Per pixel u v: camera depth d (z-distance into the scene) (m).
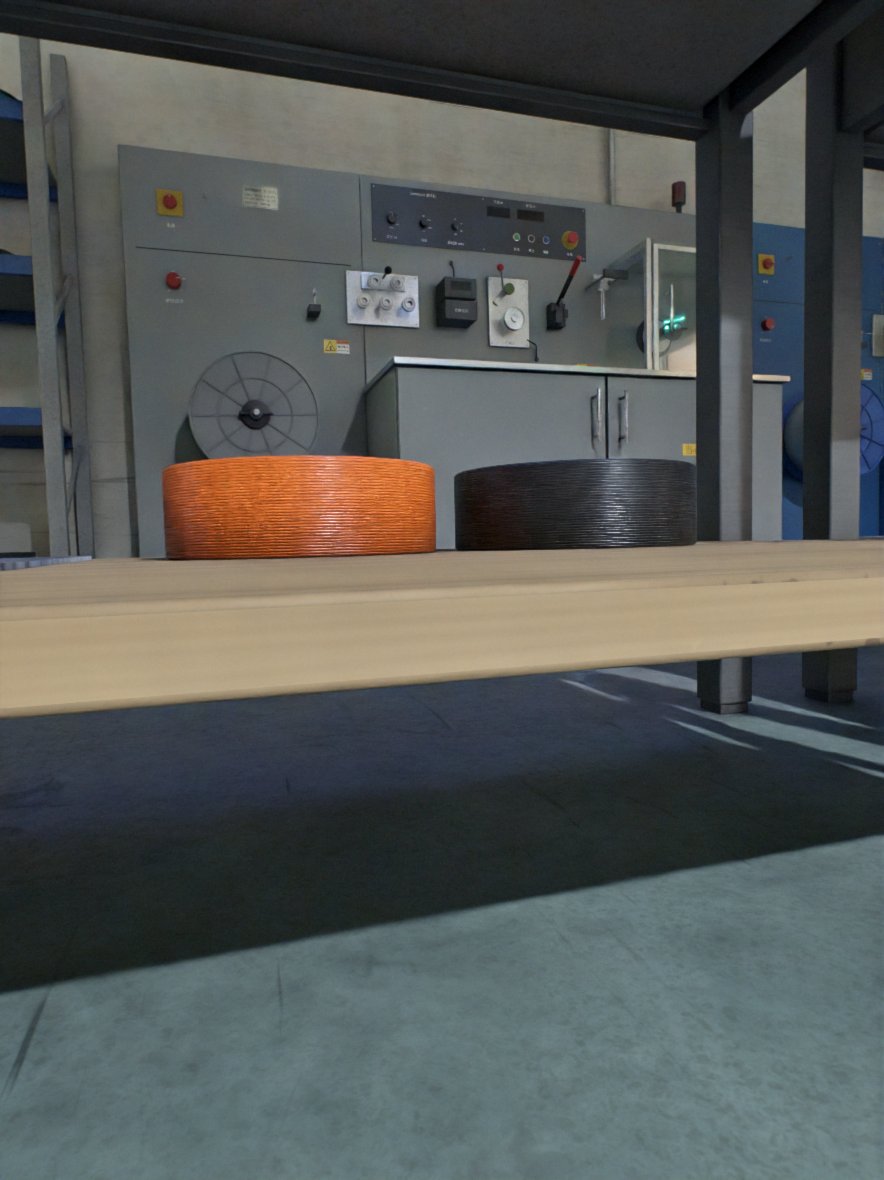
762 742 0.736
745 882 0.441
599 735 0.778
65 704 0.104
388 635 0.118
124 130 2.493
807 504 0.911
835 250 0.858
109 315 2.511
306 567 0.246
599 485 0.491
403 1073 0.290
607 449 2.449
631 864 0.470
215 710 0.946
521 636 0.124
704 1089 0.277
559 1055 0.298
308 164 2.676
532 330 2.808
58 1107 0.277
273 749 0.757
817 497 0.895
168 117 2.531
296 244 2.535
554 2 0.647
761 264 3.087
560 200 2.812
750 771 0.647
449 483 2.286
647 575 0.139
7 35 2.378
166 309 2.425
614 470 0.491
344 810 0.578
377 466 0.449
